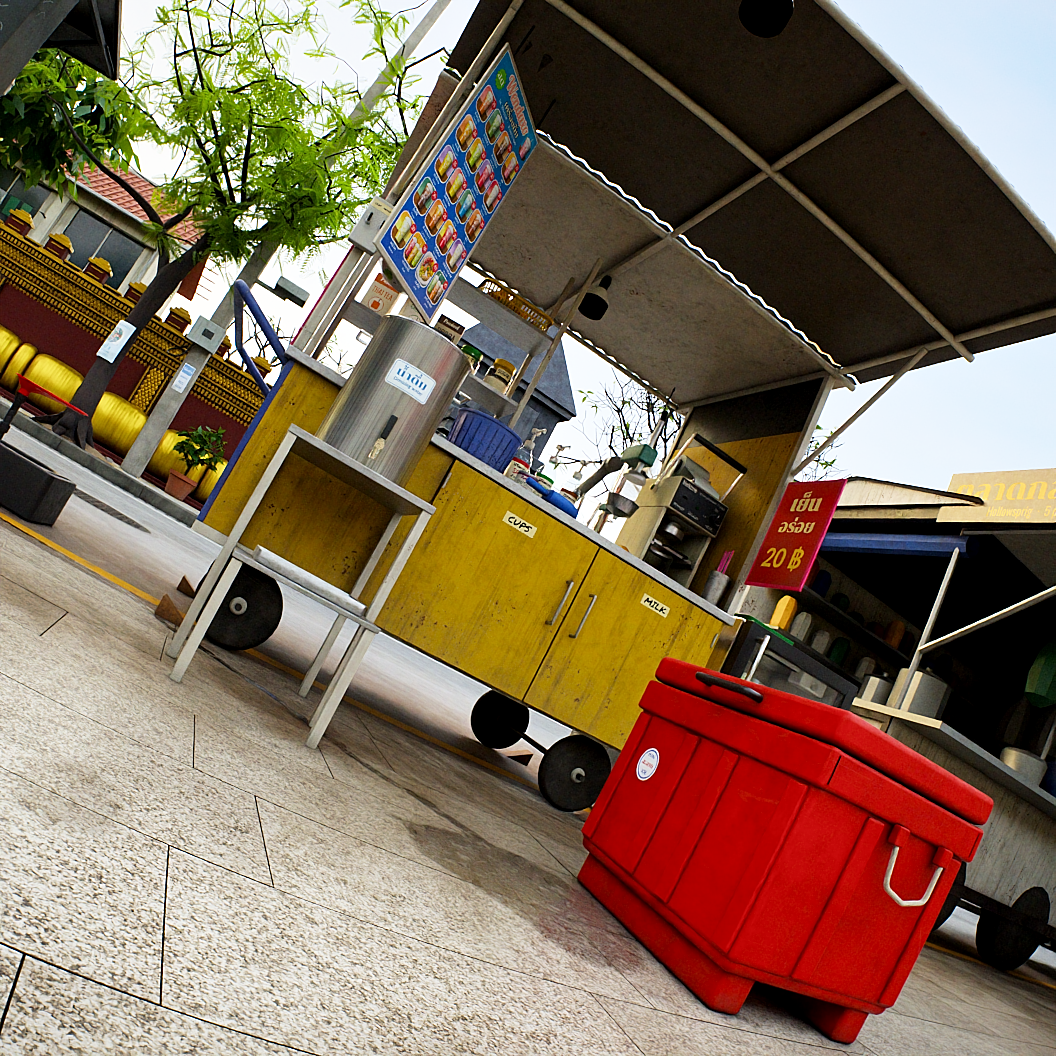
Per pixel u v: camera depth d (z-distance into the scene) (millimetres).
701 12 1691
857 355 2645
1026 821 3908
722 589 2660
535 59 2083
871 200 1986
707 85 1896
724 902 1193
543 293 3455
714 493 2879
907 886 1239
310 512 2182
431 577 2282
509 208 2922
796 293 2509
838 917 1175
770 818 1210
